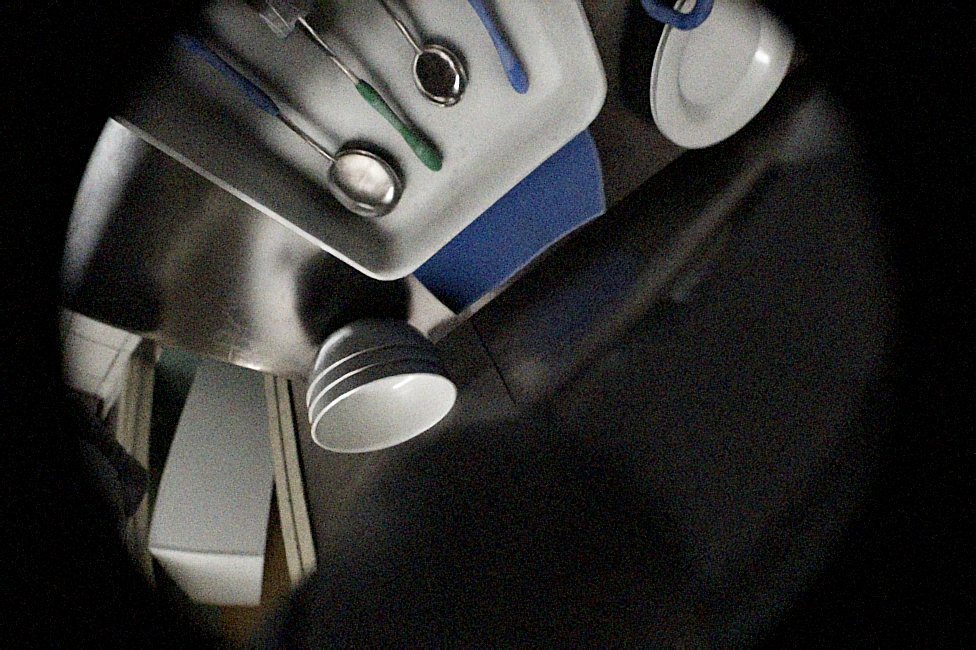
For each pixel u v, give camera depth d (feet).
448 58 0.701
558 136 0.812
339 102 0.697
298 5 0.517
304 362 1.241
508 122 0.872
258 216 0.807
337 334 1.072
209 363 4.533
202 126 0.594
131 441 3.518
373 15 0.604
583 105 0.793
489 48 0.728
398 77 0.706
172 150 0.514
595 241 1.396
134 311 0.828
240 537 3.440
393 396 1.329
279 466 1.845
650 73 0.921
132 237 0.704
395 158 0.836
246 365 1.137
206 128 0.601
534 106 0.859
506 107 0.847
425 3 0.620
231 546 3.343
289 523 1.673
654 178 1.359
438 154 0.871
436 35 0.672
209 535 3.306
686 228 1.234
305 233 0.731
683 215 1.255
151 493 6.529
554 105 0.844
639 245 1.301
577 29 0.640
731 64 0.930
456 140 0.862
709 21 0.802
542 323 1.392
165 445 5.640
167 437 5.515
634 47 0.847
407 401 1.329
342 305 1.120
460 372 1.507
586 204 1.208
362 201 0.867
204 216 0.750
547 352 1.342
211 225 0.772
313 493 1.696
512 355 1.411
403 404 1.329
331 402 0.937
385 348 1.018
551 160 1.017
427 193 0.934
